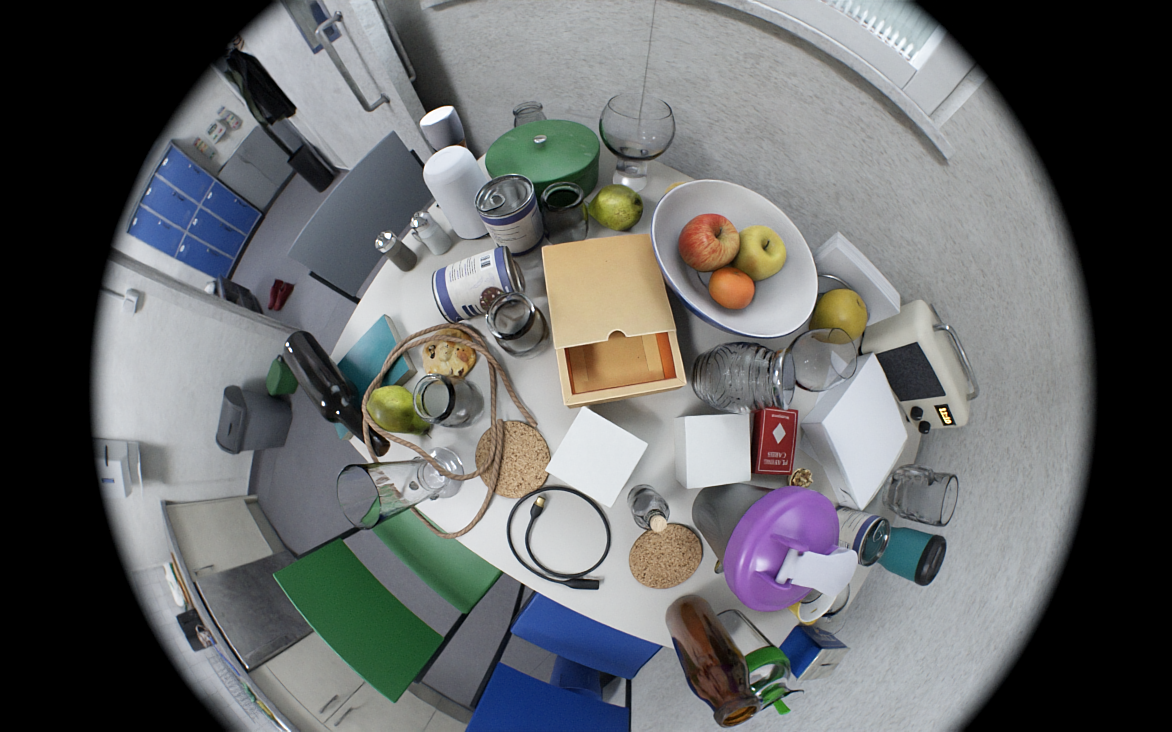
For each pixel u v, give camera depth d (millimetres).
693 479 298
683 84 271
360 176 392
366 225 489
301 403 1097
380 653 319
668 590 328
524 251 370
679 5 127
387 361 336
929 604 163
